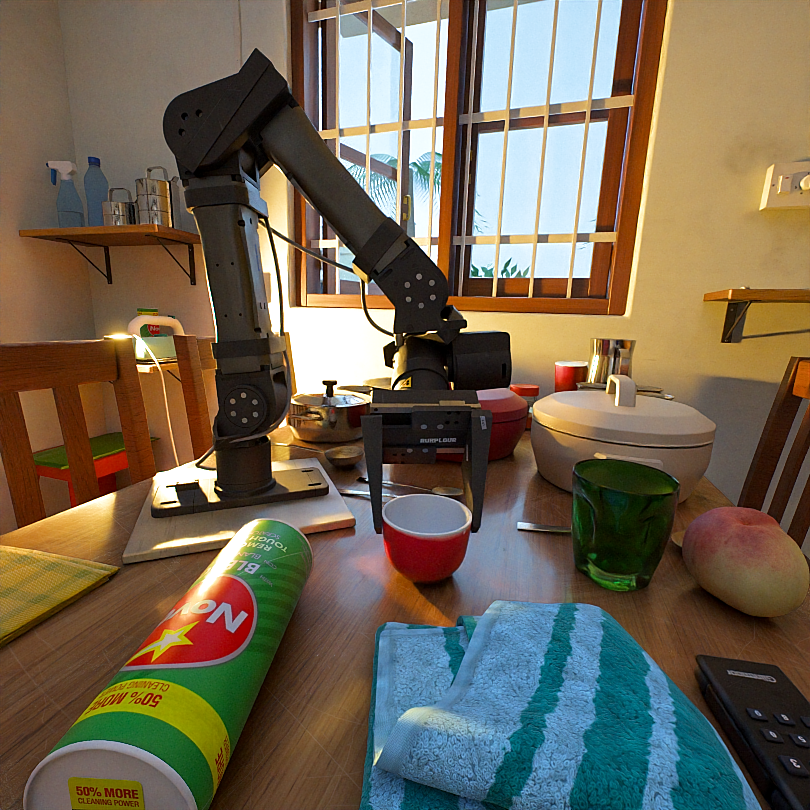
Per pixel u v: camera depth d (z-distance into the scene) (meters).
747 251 1.029
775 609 0.311
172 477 0.543
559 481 0.567
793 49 0.938
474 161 1.275
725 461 1.125
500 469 0.645
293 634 0.297
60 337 1.639
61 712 0.234
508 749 0.152
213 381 1.616
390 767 0.158
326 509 0.468
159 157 1.510
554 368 1.218
